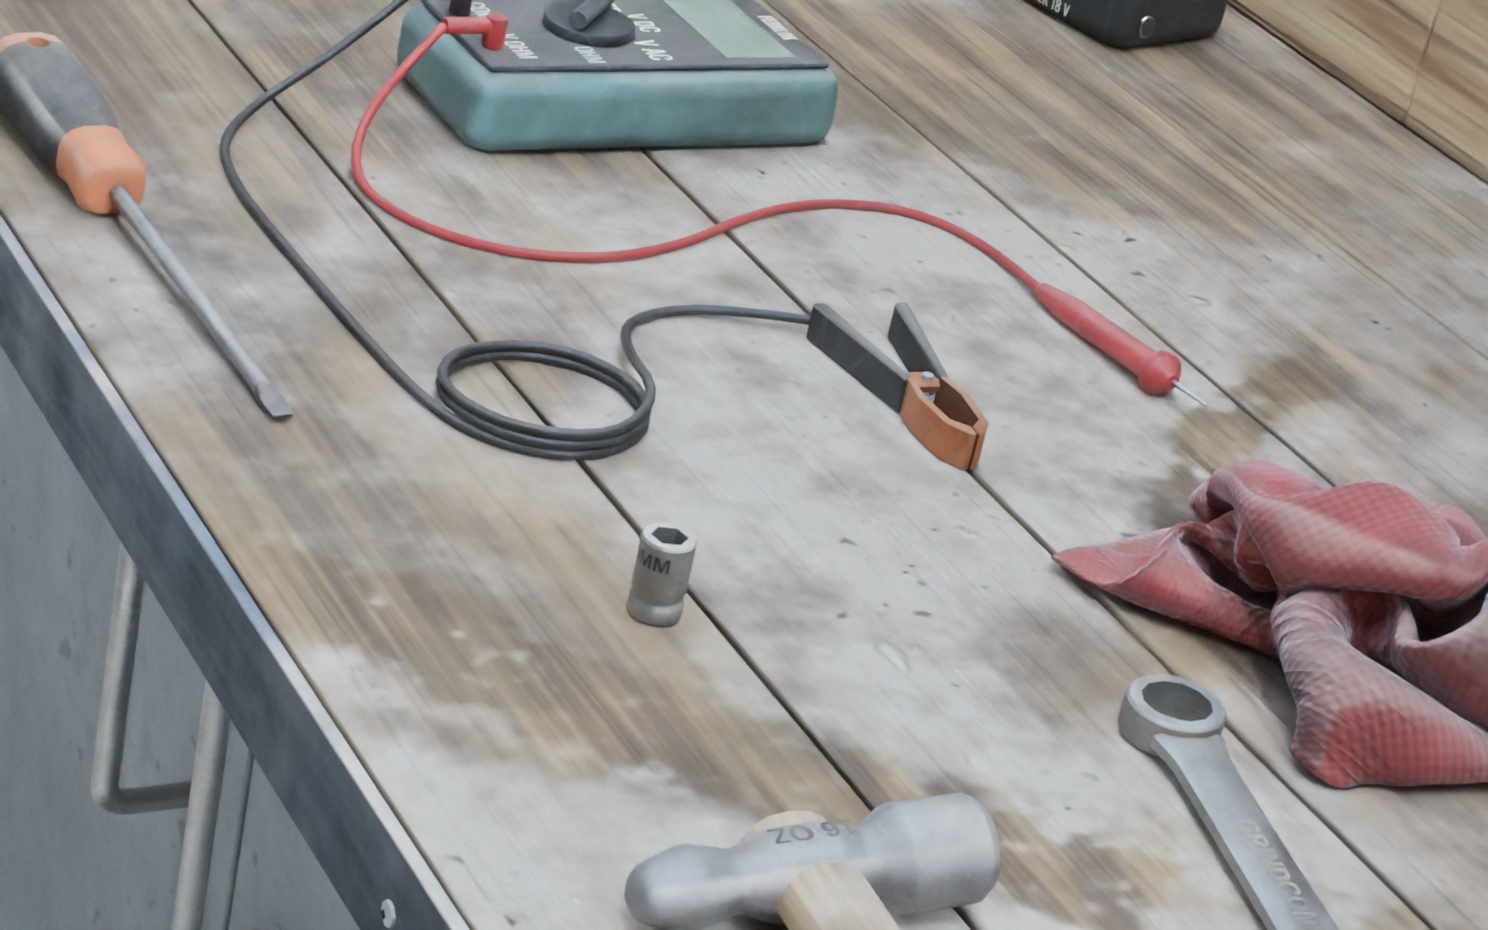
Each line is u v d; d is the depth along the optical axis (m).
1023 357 1.263
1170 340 1.303
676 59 1.362
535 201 1.304
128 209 1.199
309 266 1.216
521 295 1.228
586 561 1.066
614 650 1.022
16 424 1.460
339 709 0.965
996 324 1.284
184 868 1.184
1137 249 1.376
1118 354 1.264
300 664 0.984
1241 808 0.992
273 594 1.013
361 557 1.042
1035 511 1.155
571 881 0.912
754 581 1.075
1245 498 1.072
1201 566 1.109
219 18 1.407
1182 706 1.046
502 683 0.994
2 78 1.258
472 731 0.968
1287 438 1.245
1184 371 1.279
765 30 1.411
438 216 1.275
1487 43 1.513
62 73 1.250
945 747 1.009
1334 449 1.244
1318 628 1.043
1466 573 1.032
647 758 0.973
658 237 1.296
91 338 1.136
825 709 1.015
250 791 1.237
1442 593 1.032
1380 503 1.046
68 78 1.248
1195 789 0.999
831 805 0.970
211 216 1.237
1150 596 1.092
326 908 1.179
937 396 1.203
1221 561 1.104
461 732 0.966
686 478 1.128
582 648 1.020
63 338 1.137
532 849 0.922
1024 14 1.605
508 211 1.291
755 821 0.955
